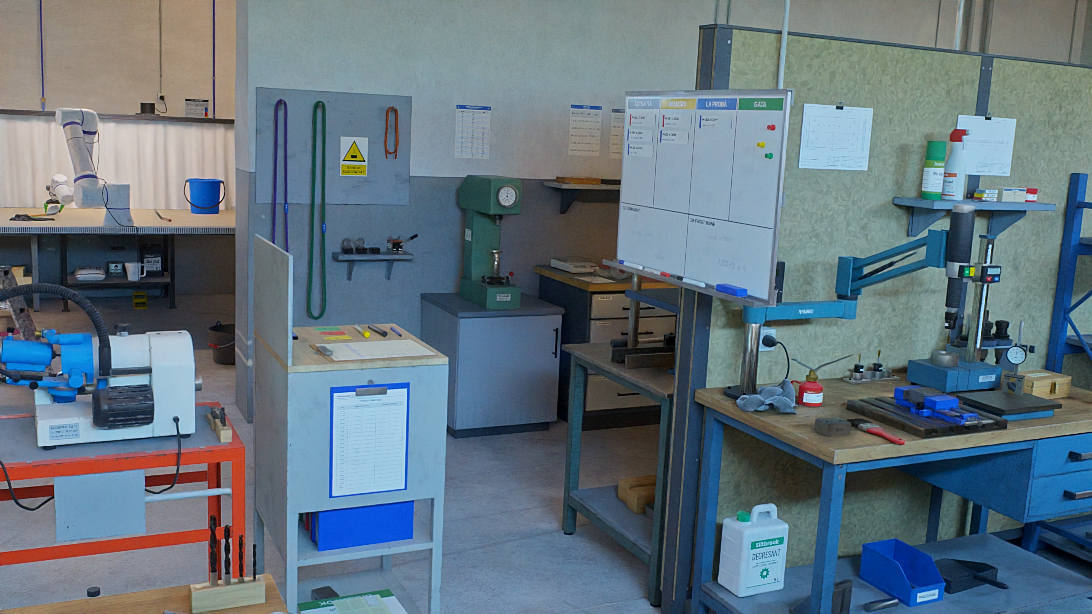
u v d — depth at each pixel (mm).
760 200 2981
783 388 3276
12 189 7916
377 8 5516
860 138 3503
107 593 3564
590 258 6344
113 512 2598
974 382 3489
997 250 3892
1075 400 3471
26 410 5631
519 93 5954
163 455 2624
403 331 3310
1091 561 4013
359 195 5633
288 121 5400
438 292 5949
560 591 3766
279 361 2874
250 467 4914
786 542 3373
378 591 3270
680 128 3346
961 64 3653
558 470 5099
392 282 5818
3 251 8684
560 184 5912
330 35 5433
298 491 2846
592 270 5943
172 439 2744
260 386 3162
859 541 3840
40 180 7969
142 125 8214
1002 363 3913
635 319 4057
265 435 3111
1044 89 3855
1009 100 3786
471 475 4963
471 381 5452
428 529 3150
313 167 5448
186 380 2723
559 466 5160
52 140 7967
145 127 8226
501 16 5826
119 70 8833
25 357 2633
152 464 2615
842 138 3469
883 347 3723
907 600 3327
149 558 3861
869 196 3572
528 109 5996
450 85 5766
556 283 5953
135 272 8636
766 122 2945
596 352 4083
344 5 5438
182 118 8271
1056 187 3975
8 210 7697
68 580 3645
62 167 8013
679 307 3722
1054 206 3702
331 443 2859
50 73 8607
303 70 5404
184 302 9025
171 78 9024
